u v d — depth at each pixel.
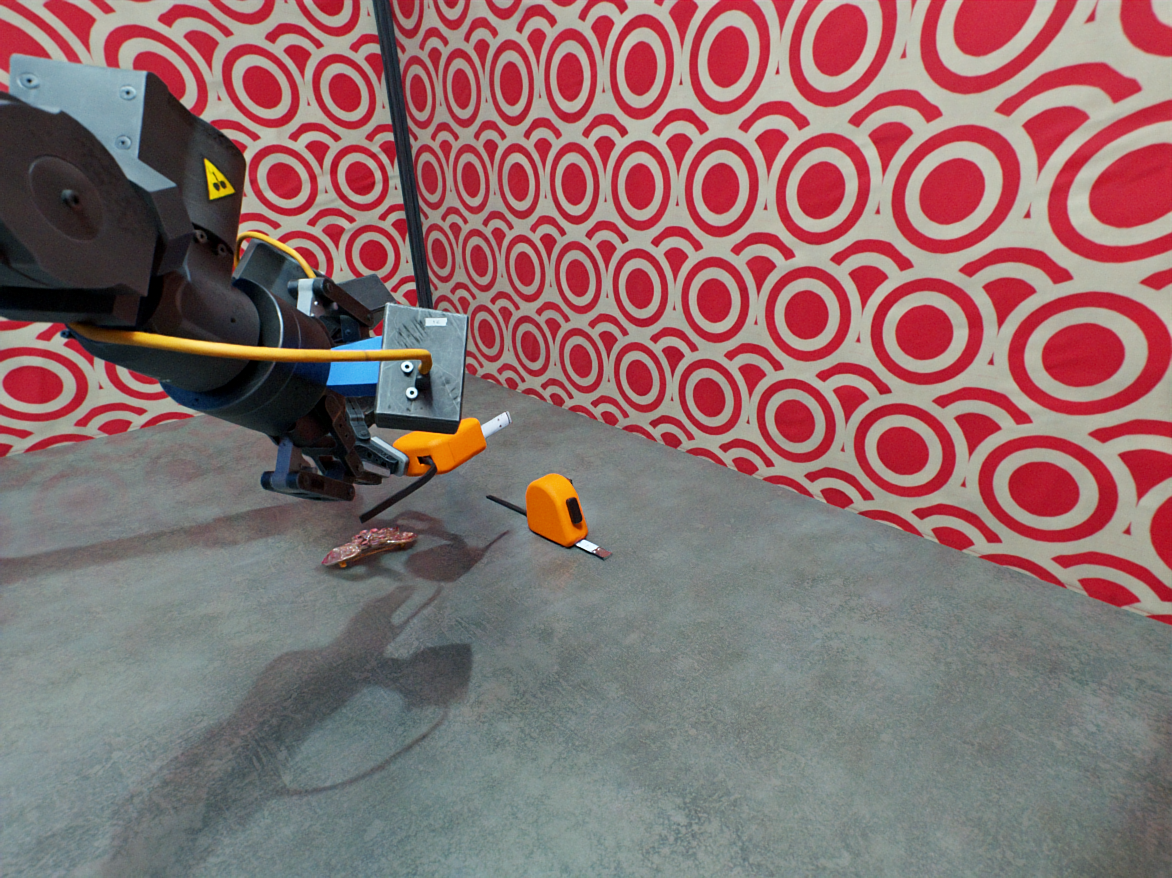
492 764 0.477
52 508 0.839
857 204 0.677
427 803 0.452
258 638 0.607
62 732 0.525
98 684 0.566
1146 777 0.472
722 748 0.485
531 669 0.560
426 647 0.588
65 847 0.447
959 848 0.422
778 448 0.828
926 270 0.650
